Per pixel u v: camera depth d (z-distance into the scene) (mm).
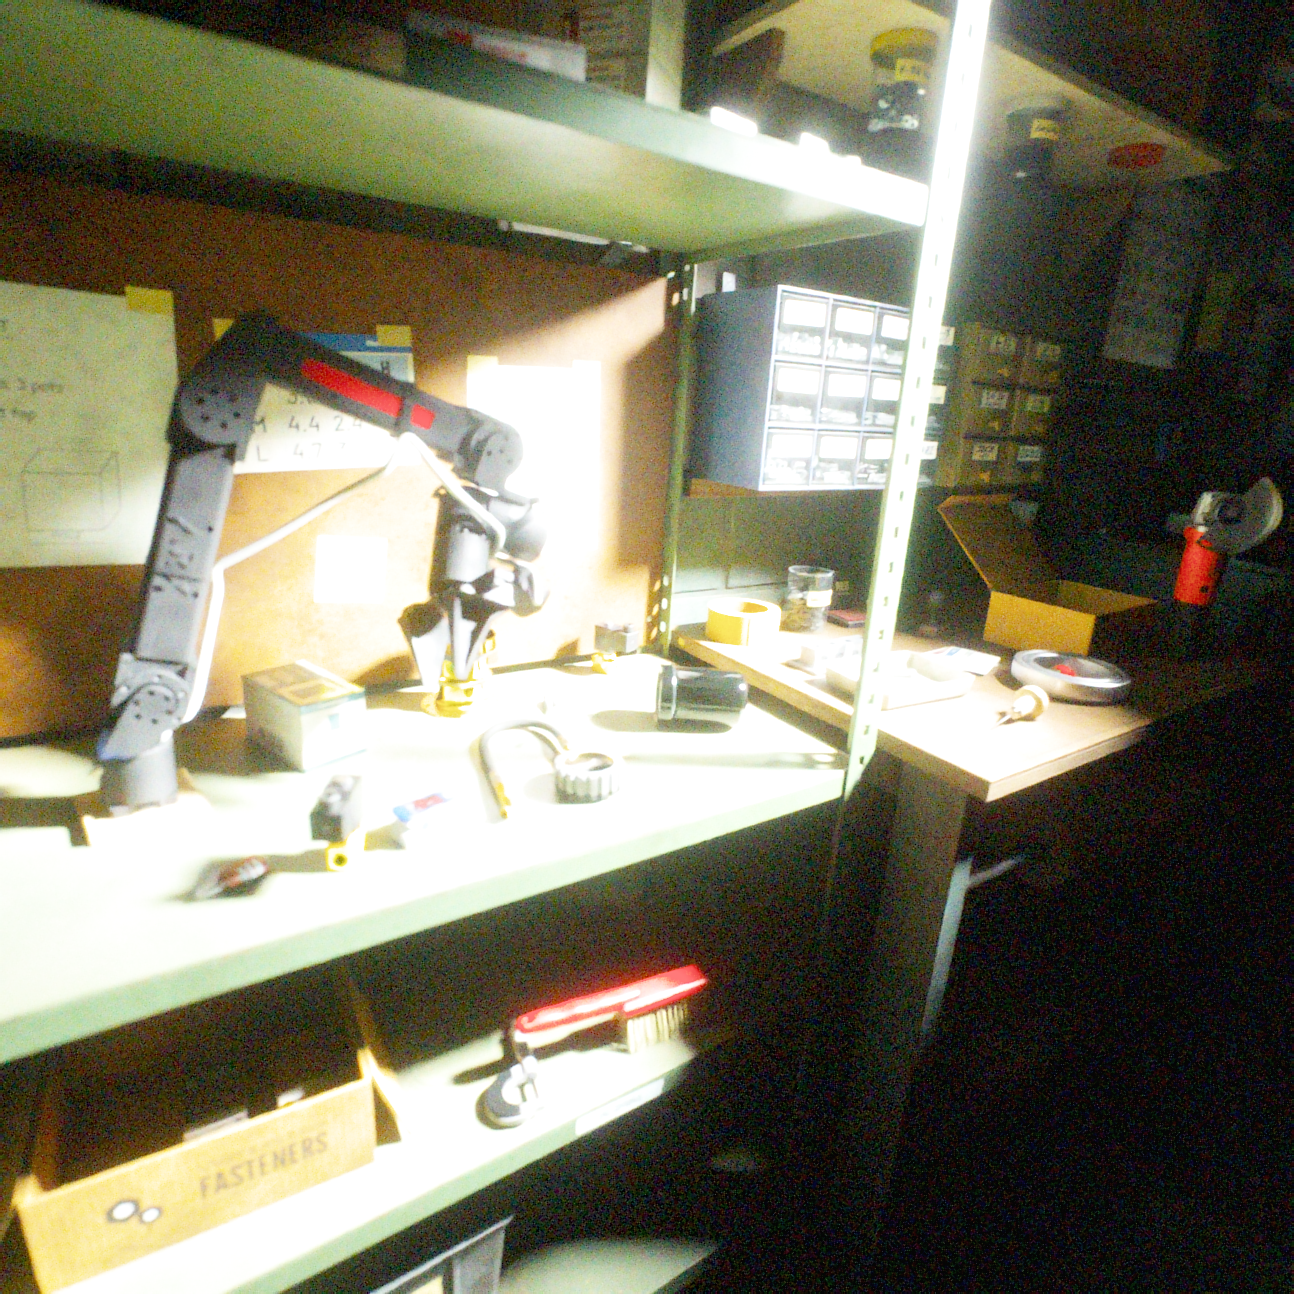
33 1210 584
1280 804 1734
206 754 832
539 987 971
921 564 1614
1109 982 1425
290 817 724
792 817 1605
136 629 659
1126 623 1231
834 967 987
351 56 445
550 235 1003
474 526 787
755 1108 1395
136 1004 523
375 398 711
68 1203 596
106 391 776
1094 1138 1374
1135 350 1826
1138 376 1886
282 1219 680
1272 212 2036
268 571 908
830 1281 1121
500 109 497
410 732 918
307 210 846
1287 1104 1467
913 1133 1023
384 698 1012
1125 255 1699
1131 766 1089
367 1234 689
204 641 718
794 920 1317
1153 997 1584
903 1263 1151
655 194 788
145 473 814
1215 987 1770
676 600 1284
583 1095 823
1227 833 1440
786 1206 1090
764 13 941
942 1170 1299
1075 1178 1298
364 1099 710
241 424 643
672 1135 1179
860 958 1451
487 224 955
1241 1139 1388
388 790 784
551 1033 902
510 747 897
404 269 900
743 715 962
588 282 1028
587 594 1160
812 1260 1148
